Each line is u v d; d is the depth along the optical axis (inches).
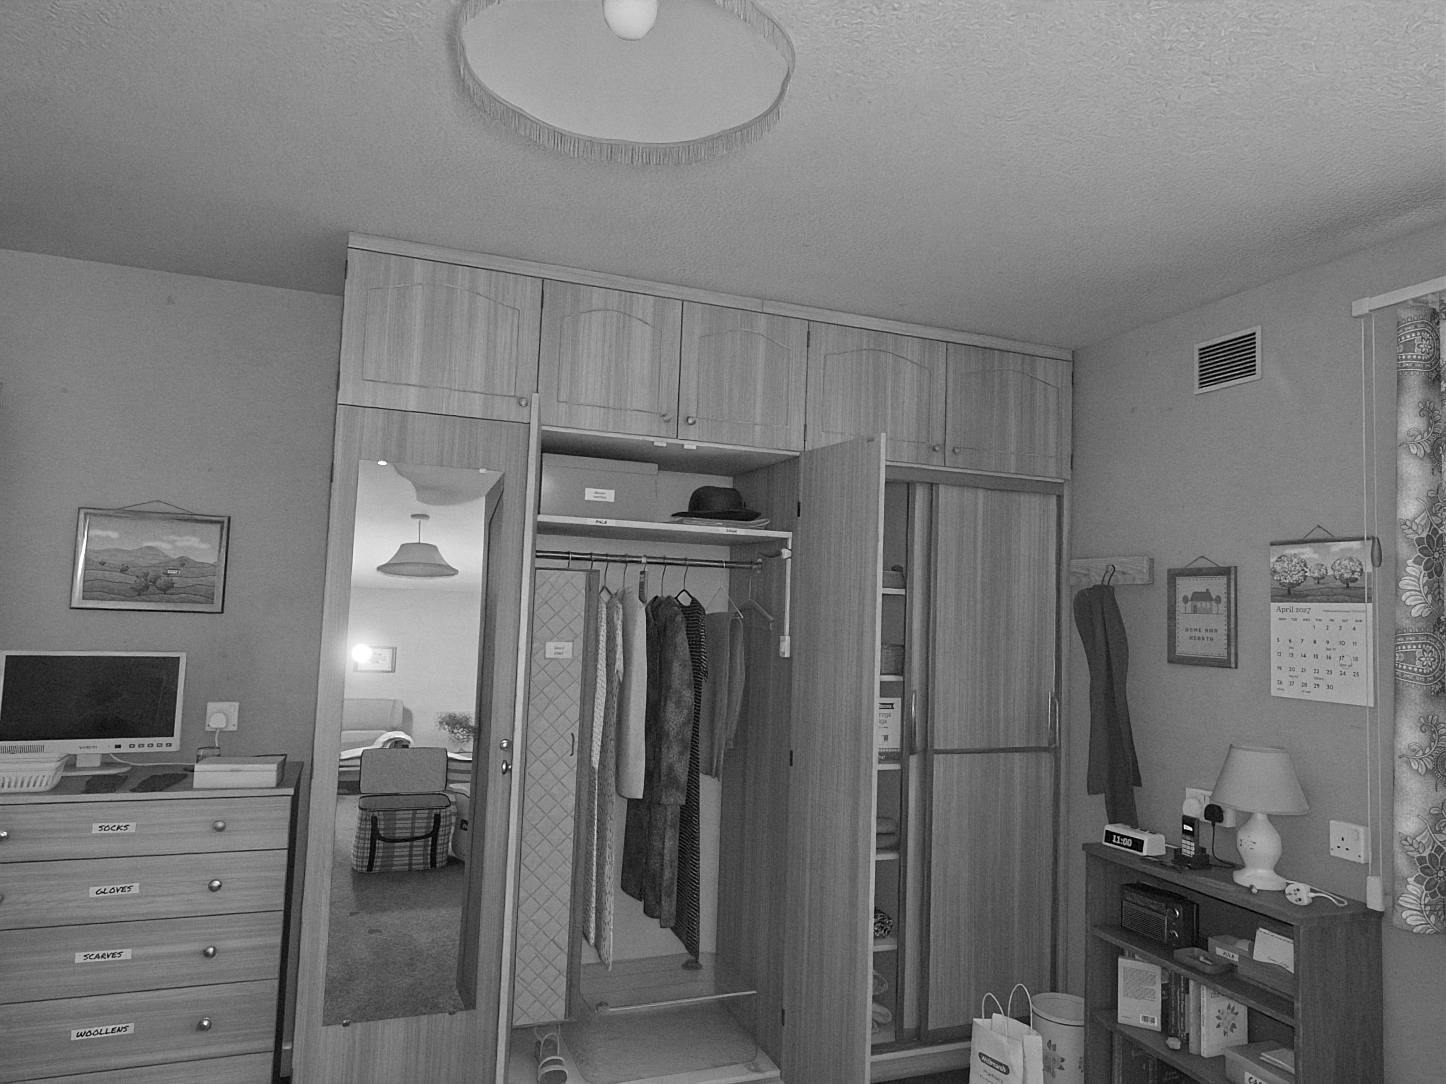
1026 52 64.17
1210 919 106.09
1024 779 127.49
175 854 96.23
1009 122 73.27
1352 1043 86.53
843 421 119.31
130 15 63.71
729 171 83.18
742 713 129.84
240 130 79.03
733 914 128.49
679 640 113.80
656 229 96.53
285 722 116.77
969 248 98.49
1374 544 88.19
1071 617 131.15
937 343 124.99
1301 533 99.67
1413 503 83.60
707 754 122.42
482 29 38.44
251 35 65.49
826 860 105.93
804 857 109.83
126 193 92.49
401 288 101.10
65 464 110.07
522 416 104.94
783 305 117.30
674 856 112.19
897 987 120.55
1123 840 107.28
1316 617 97.33
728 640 119.11
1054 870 128.26
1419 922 81.79
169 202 94.26
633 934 129.72
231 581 115.53
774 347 116.45
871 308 118.91
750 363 115.18
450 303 102.84
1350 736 93.45
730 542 130.02
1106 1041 108.96
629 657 113.88
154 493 113.13
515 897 93.39
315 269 112.12
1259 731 102.87
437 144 80.20
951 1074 120.68
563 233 98.47
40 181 90.46
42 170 88.05
